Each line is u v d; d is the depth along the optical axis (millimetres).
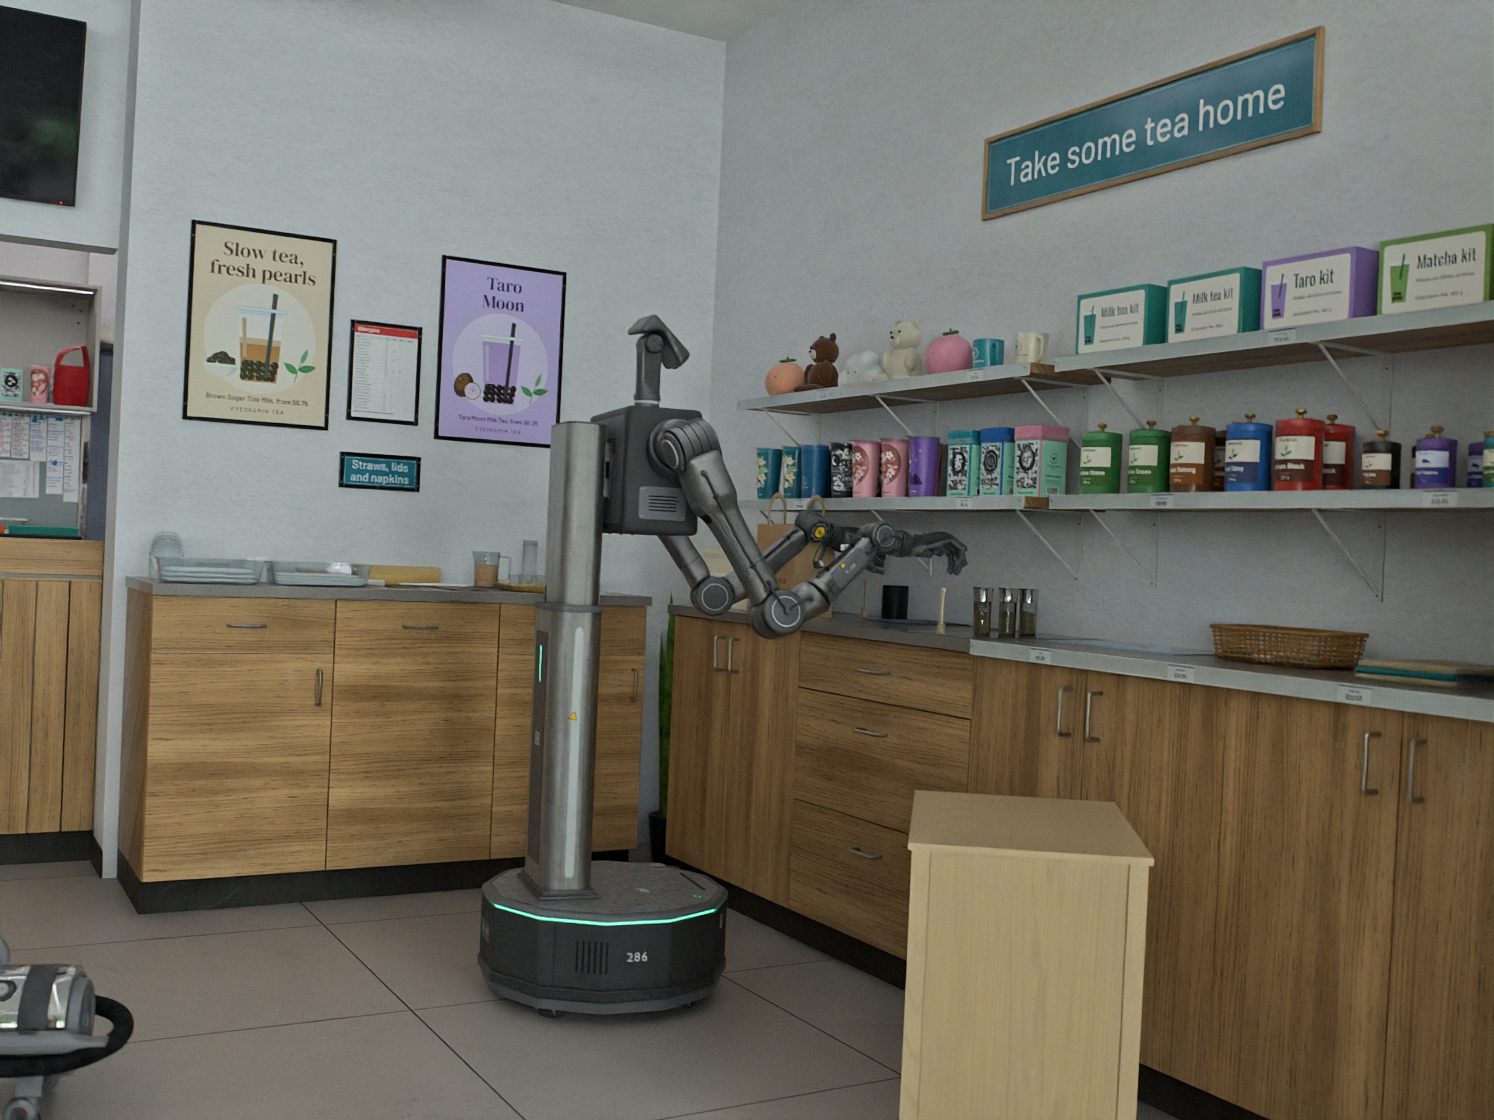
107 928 3872
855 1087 2969
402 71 4817
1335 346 2861
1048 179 3844
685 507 3403
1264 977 2632
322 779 4220
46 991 2595
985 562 4025
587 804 3404
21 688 4516
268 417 4622
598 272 5192
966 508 3684
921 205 4339
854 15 4685
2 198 4451
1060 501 3391
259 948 3760
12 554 4499
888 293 4469
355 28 4735
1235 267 3301
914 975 2373
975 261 4110
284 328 4640
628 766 4714
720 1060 3093
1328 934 2518
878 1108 2860
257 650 4119
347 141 4732
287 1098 2769
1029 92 3935
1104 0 3696
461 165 4928
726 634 4382
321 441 4717
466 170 4937
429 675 4374
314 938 3879
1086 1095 2342
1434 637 2838
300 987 3454
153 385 4455
